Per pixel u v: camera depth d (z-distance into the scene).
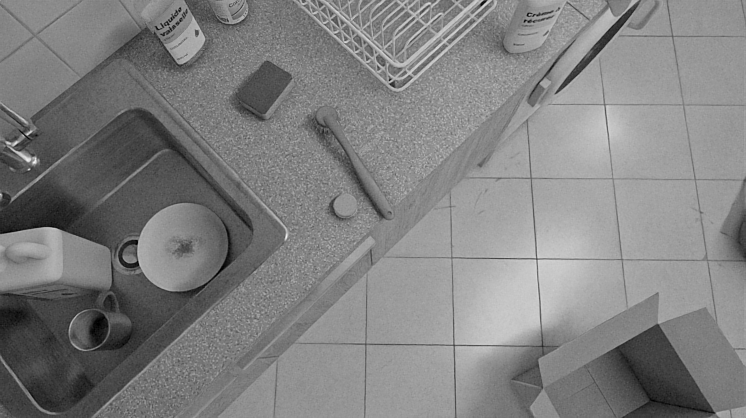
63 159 0.958
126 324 1.017
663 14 2.056
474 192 1.877
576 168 1.895
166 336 0.870
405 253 1.823
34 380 0.888
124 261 1.078
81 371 1.019
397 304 1.778
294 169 0.946
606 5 1.028
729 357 1.309
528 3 0.858
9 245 0.836
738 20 2.045
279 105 0.979
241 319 0.877
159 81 0.996
